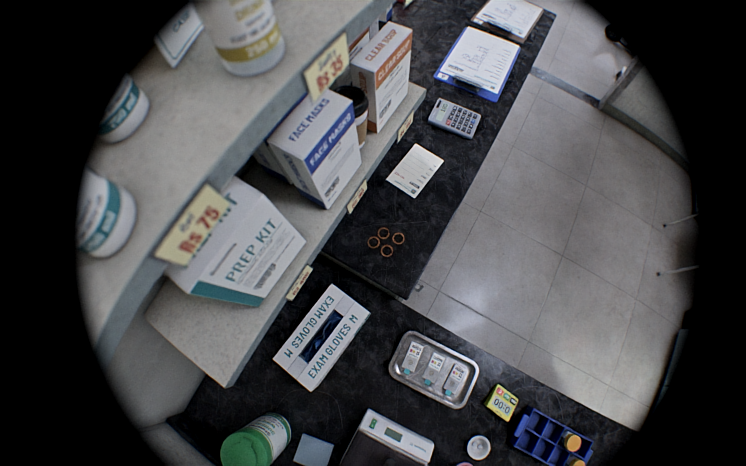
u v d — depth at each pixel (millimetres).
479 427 669
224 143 196
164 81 218
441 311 1592
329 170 403
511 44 940
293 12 242
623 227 1751
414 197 754
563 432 630
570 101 2069
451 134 817
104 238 154
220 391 689
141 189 185
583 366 1495
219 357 401
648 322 1561
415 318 749
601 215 1775
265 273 389
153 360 488
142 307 412
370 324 744
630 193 1830
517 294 1621
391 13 979
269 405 682
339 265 819
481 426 669
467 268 1666
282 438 602
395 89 484
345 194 481
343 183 473
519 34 960
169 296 427
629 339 1534
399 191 761
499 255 1691
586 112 2040
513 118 2001
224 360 400
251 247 324
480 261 1679
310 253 450
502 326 1567
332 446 647
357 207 747
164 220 178
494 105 853
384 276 692
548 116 2015
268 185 486
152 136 199
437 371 700
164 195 183
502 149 1916
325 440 659
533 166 1879
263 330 420
